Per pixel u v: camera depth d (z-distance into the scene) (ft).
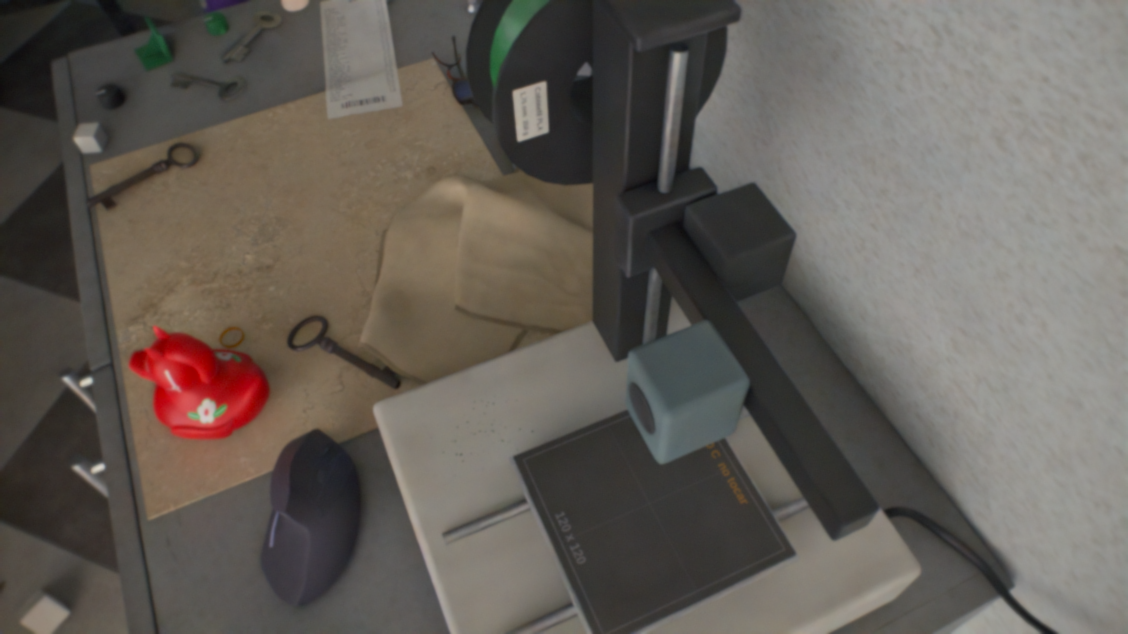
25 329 5.263
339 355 2.087
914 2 1.429
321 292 2.242
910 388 1.868
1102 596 1.522
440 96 2.705
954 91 1.420
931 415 1.830
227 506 1.896
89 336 2.198
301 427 2.000
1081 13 1.142
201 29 2.986
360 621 1.737
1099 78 1.154
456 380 1.842
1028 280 1.420
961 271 1.571
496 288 2.191
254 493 1.914
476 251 2.213
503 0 1.377
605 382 1.829
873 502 1.111
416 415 1.793
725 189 2.360
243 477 1.926
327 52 2.877
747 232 1.338
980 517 1.794
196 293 2.252
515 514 1.631
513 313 2.160
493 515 1.621
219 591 1.781
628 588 1.500
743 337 1.274
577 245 2.277
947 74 1.421
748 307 2.188
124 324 2.197
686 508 1.587
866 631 1.696
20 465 4.693
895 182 1.657
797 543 1.604
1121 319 1.268
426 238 2.254
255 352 2.132
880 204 1.728
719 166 2.342
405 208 2.310
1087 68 1.166
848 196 1.823
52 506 4.539
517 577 1.580
